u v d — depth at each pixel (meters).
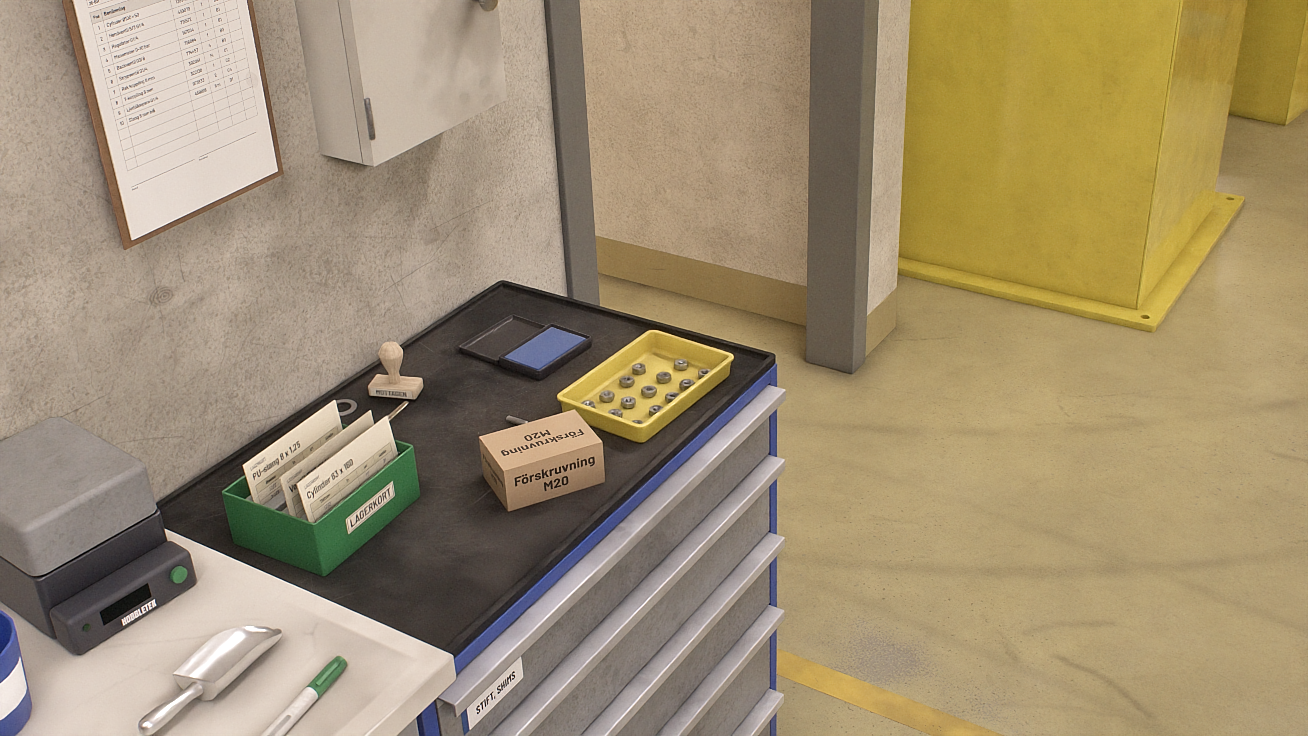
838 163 3.177
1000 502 2.956
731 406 1.828
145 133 1.508
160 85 1.509
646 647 1.791
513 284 2.113
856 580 2.760
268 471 1.580
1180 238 3.808
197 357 1.697
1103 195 3.503
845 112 3.111
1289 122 4.654
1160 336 3.512
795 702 2.484
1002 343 3.514
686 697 1.928
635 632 1.755
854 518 2.929
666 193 3.688
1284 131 4.596
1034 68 3.456
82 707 1.242
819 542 2.866
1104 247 3.562
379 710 1.223
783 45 3.309
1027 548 2.823
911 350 3.504
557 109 2.164
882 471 3.068
